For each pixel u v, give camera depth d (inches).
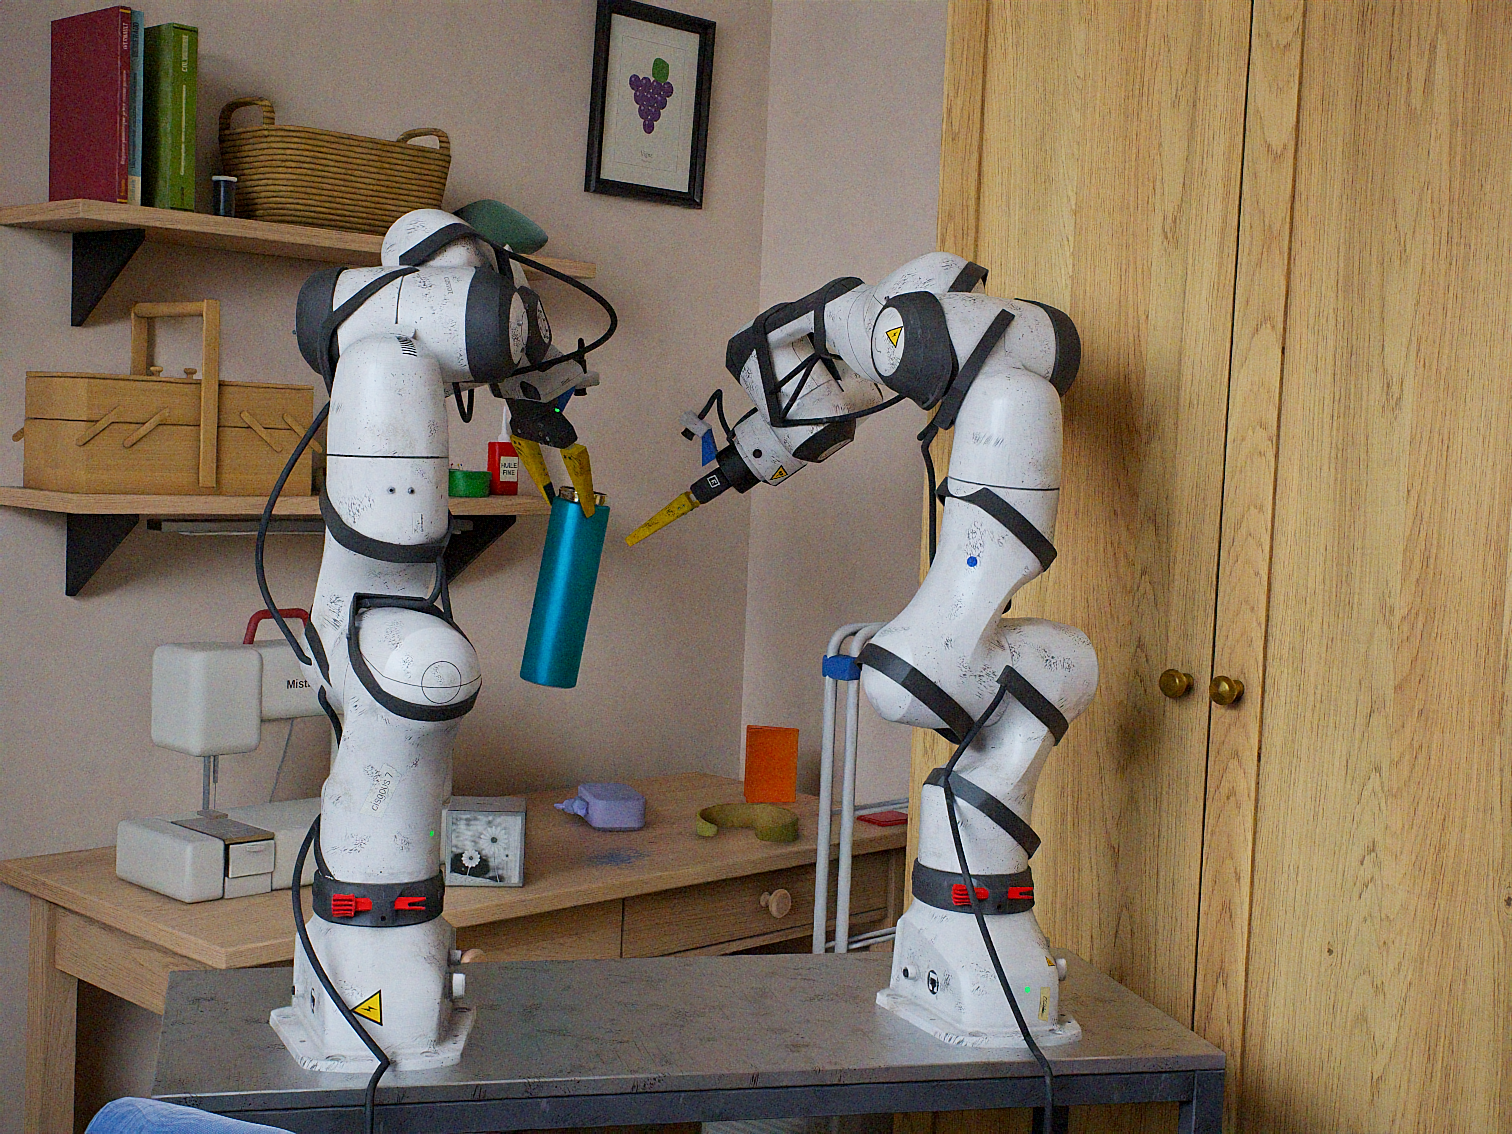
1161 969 88.41
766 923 108.31
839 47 128.08
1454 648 79.11
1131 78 89.22
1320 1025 83.42
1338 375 82.41
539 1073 67.95
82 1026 102.11
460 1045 69.54
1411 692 80.39
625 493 126.01
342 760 70.45
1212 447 86.22
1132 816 89.72
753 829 112.14
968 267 81.00
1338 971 82.81
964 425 75.93
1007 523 74.94
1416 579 80.17
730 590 133.44
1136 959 89.69
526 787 121.98
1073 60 91.38
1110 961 90.66
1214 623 86.38
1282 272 83.78
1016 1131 94.53
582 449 94.99
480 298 72.74
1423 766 80.08
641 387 126.32
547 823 111.33
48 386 94.59
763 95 132.21
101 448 92.76
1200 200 86.47
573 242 121.44
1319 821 83.30
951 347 76.15
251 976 78.23
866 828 113.86
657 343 127.02
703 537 131.25
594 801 109.82
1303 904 83.87
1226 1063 86.21
